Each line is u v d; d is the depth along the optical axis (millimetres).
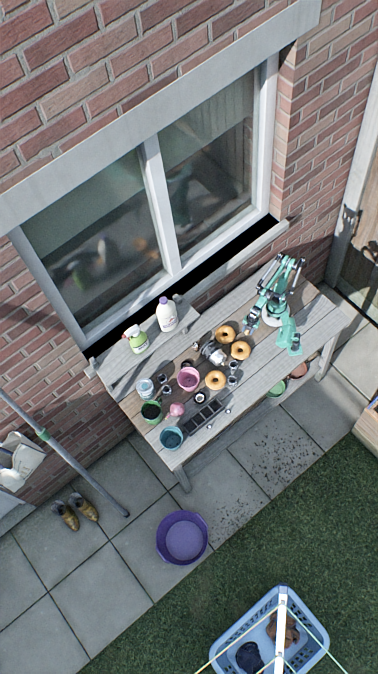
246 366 2831
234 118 2326
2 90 1347
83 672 3078
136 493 3459
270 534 3289
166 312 2426
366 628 3043
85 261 3467
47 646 3148
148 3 1440
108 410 3131
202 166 3698
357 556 3197
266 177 2614
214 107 2195
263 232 2836
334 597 3120
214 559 3259
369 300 3700
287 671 2880
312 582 3162
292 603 2964
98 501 3460
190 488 3369
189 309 2624
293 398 3621
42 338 2203
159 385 2831
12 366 2205
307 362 3476
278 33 1838
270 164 2555
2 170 1512
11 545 3397
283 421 3564
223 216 2900
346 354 3715
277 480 3414
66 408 2773
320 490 3367
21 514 3461
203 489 3432
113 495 3467
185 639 3100
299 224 3034
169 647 3091
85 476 2788
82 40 1392
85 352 2645
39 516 3454
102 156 1713
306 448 3479
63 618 3201
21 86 1372
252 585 3183
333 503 3329
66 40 1364
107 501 3455
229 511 3364
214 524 3340
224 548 3276
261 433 3545
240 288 3023
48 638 3165
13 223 1670
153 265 2814
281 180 2586
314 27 1941
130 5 1410
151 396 2773
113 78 1536
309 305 2942
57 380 2517
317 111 2340
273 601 3043
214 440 3334
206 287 2754
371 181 2937
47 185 1651
